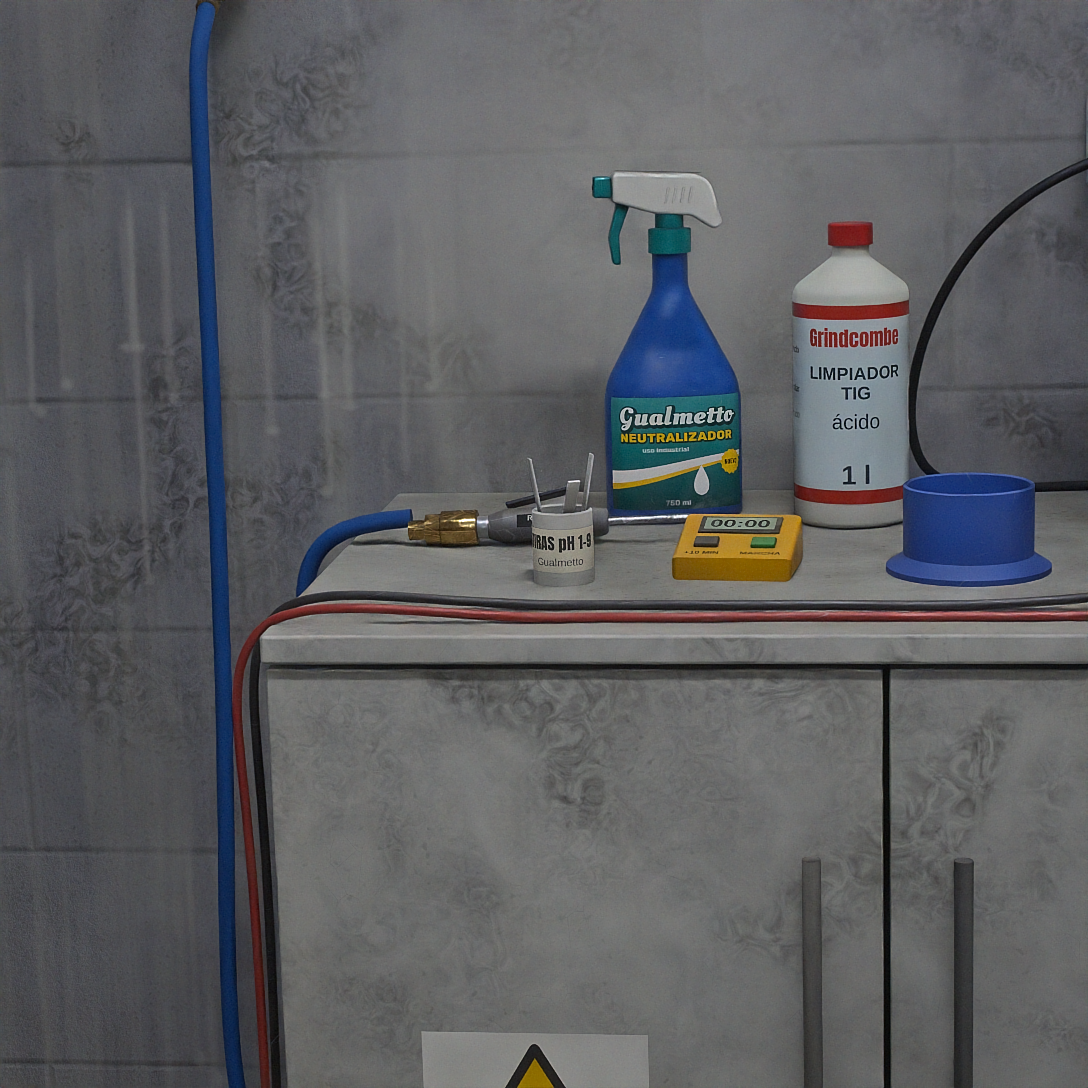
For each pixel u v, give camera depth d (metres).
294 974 1.684
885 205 2.055
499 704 1.631
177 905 2.246
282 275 2.124
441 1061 1.684
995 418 2.078
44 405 2.171
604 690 1.621
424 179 2.094
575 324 2.103
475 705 1.633
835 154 2.051
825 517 1.928
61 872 2.253
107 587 2.196
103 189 2.128
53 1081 2.294
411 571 1.821
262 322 2.134
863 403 1.903
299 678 1.644
